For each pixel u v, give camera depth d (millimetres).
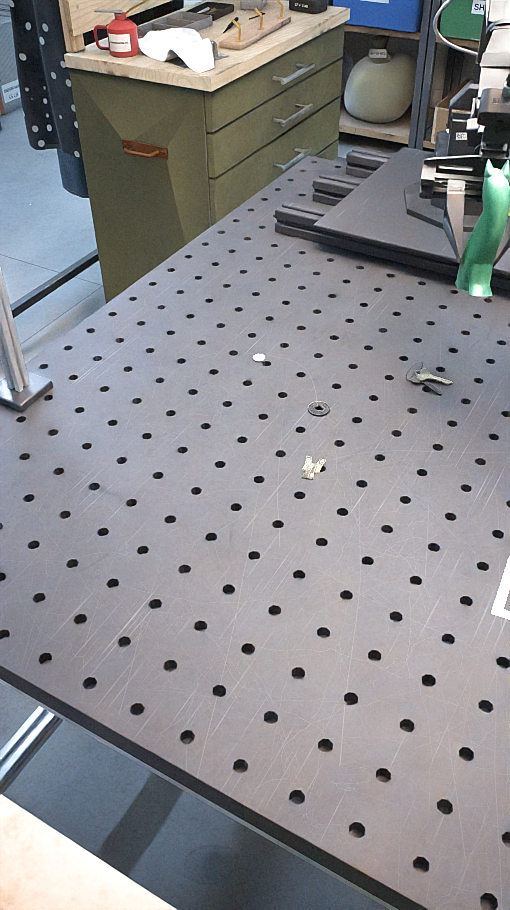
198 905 1326
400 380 1028
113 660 718
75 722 706
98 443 943
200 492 888
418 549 812
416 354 1072
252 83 1948
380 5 3304
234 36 1981
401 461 912
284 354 1076
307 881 1352
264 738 659
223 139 1918
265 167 2143
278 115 2112
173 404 997
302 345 1091
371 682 697
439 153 1267
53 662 717
